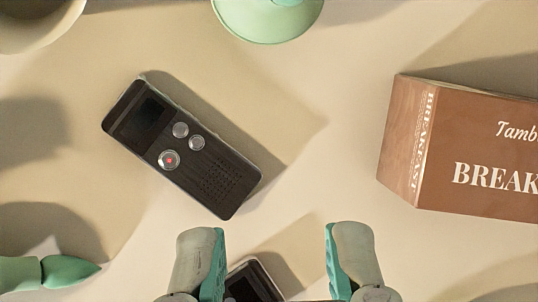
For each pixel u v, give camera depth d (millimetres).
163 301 225
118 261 546
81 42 522
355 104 554
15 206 530
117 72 528
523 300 595
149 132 522
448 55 559
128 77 530
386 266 575
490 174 492
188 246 249
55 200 534
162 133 525
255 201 554
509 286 591
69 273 523
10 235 533
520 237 587
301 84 547
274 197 555
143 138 522
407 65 556
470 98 484
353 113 555
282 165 553
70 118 528
